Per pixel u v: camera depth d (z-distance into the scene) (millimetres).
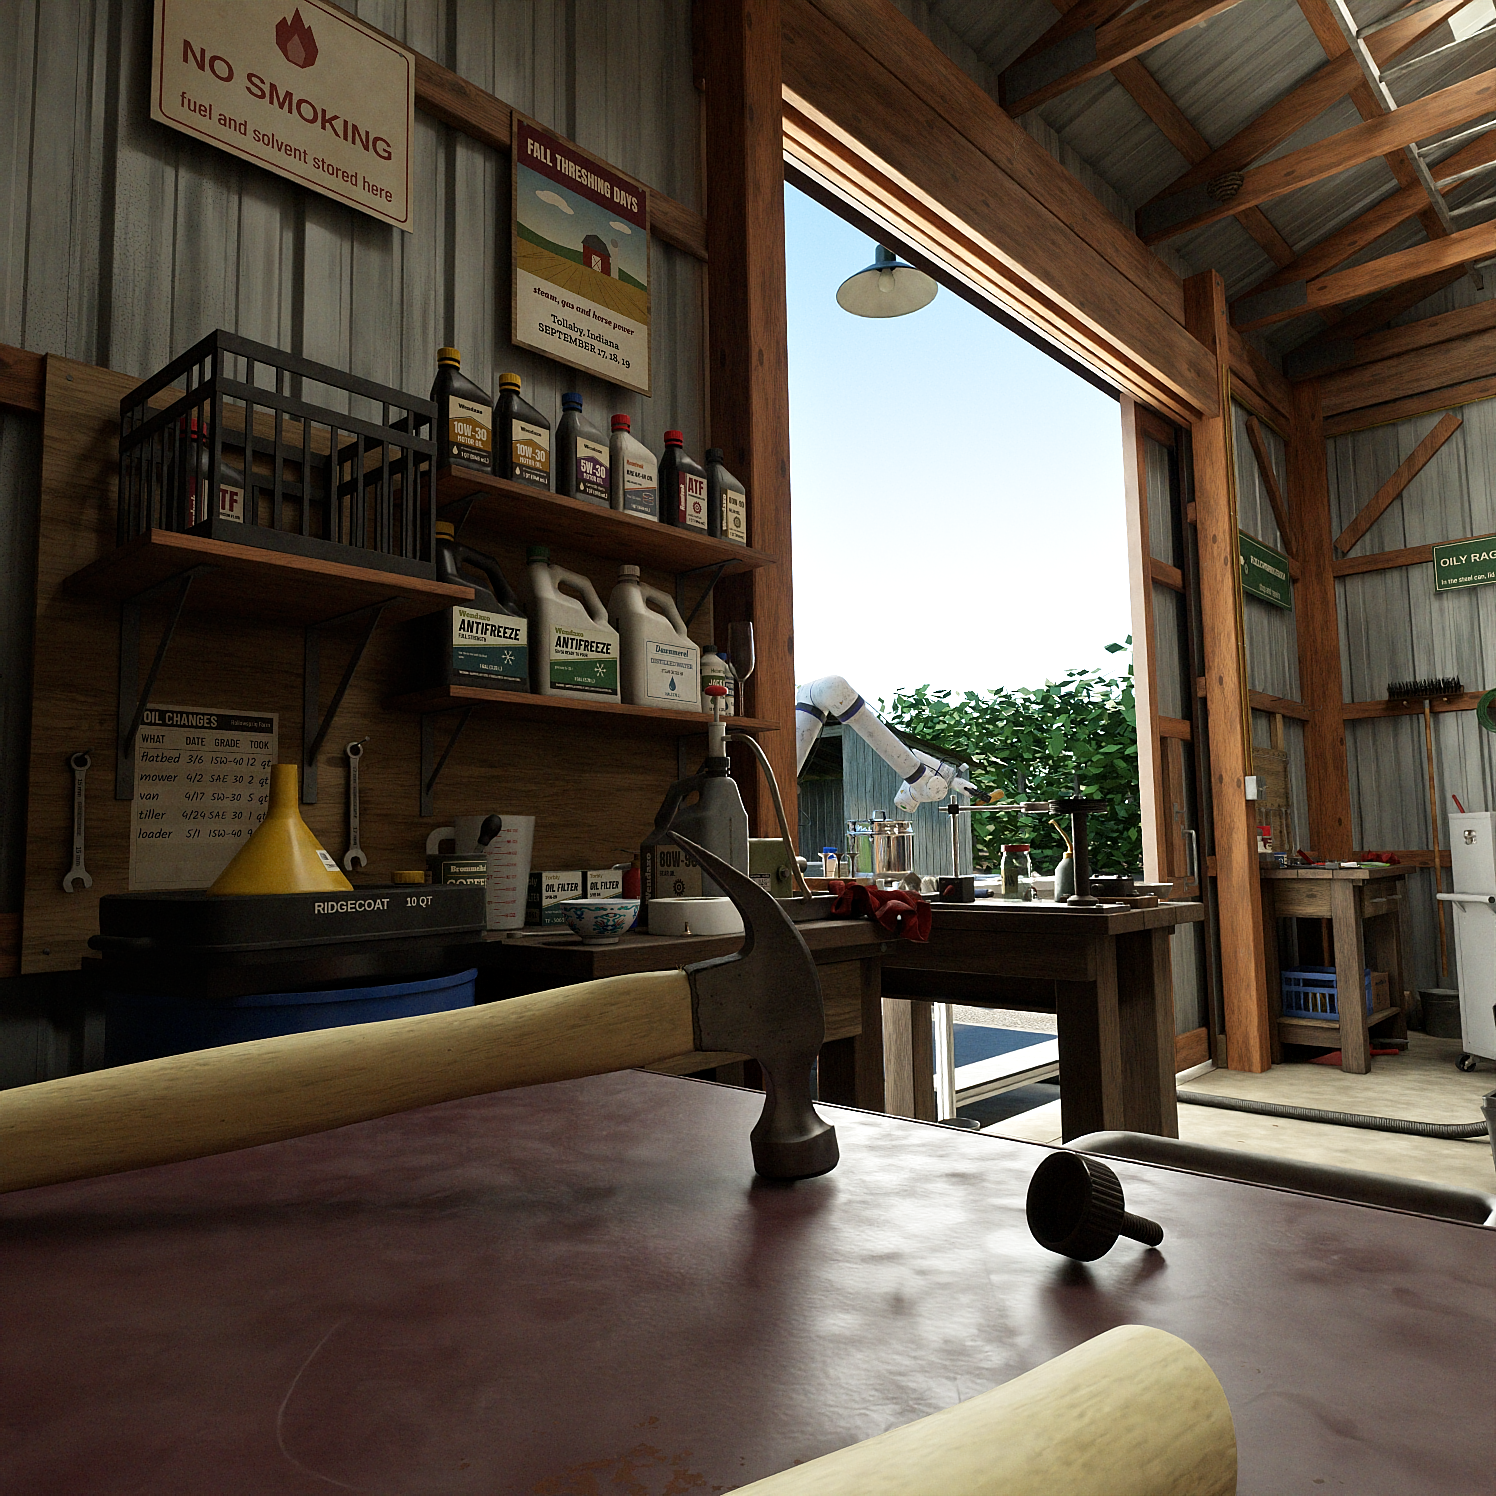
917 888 2544
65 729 1559
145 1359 217
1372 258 5677
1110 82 4184
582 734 2248
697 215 2650
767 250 2616
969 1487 109
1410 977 5660
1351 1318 226
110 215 1711
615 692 2102
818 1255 266
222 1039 1261
